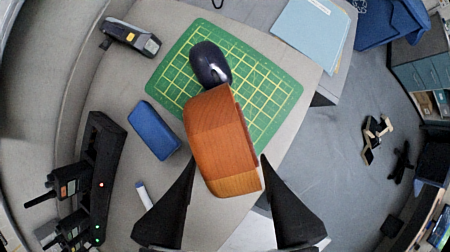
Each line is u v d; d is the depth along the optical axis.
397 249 0.624
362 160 1.092
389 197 1.063
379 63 1.047
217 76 0.238
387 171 1.066
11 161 0.089
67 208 0.283
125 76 0.284
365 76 1.069
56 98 0.209
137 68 0.281
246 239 0.452
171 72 0.275
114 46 0.284
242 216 0.278
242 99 0.269
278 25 0.415
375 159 1.080
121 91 0.285
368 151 1.041
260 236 0.449
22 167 0.124
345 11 0.405
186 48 0.272
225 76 0.244
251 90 0.268
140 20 0.279
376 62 1.050
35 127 0.163
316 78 0.262
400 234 0.775
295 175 1.136
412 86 0.810
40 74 0.145
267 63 0.265
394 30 0.514
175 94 0.275
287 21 0.413
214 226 0.282
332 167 1.115
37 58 0.124
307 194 1.134
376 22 0.601
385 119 0.971
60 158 0.247
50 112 0.201
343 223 1.115
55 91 0.200
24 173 0.128
